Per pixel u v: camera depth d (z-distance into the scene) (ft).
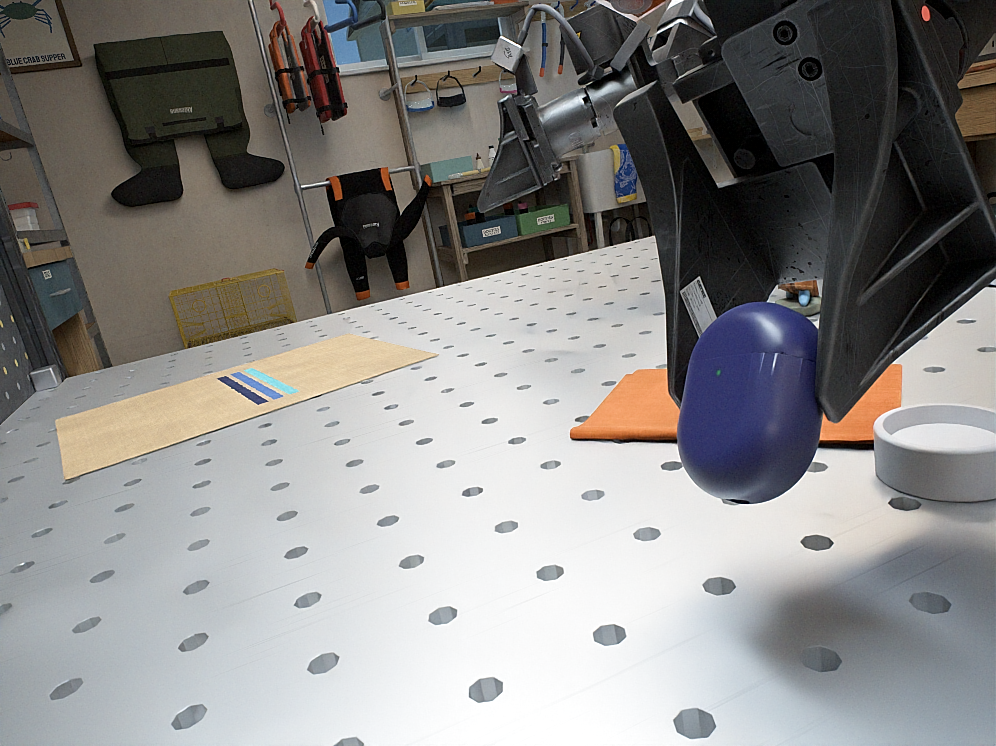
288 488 1.488
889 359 0.711
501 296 3.257
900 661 0.729
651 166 0.892
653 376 1.730
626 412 1.530
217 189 12.620
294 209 13.178
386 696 0.820
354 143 13.368
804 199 0.853
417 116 13.723
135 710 0.879
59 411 2.626
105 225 12.063
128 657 0.994
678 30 2.346
